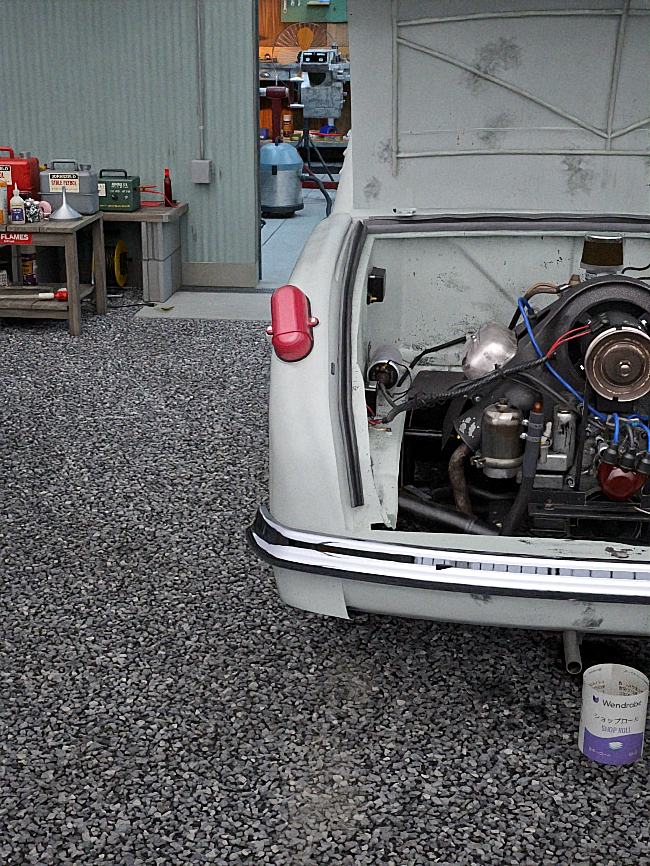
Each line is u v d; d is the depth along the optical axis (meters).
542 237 2.738
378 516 2.267
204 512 3.441
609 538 2.291
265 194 8.269
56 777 2.246
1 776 2.248
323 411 2.248
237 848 2.053
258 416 4.254
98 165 6.135
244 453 3.897
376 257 2.750
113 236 6.234
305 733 2.384
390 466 2.348
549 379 2.379
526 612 2.212
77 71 6.002
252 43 5.871
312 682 2.567
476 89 2.576
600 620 2.201
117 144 6.088
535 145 2.644
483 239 2.753
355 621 2.827
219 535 3.282
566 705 2.486
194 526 3.344
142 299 5.990
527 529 2.315
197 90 5.968
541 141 2.639
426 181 2.691
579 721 2.429
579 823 2.119
